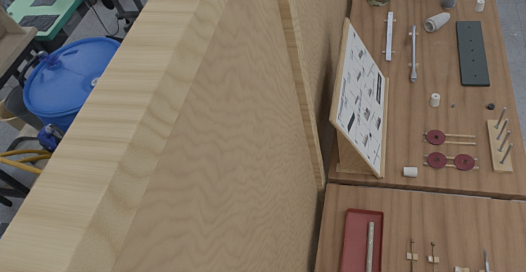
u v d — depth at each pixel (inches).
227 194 21.25
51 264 9.44
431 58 60.78
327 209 48.91
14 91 98.98
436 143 51.20
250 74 23.86
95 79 69.32
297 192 39.36
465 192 47.59
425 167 49.90
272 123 29.17
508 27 106.82
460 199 46.59
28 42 86.01
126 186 11.39
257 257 27.22
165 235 15.23
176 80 13.81
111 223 10.83
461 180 47.99
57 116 66.13
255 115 25.20
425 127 53.47
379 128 53.09
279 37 29.81
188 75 14.63
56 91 69.07
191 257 17.48
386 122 54.51
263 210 28.06
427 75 58.88
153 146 12.63
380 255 44.25
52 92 69.15
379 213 46.83
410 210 46.90
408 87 58.17
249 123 24.15
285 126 33.11
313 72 44.60
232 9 20.57
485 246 42.95
